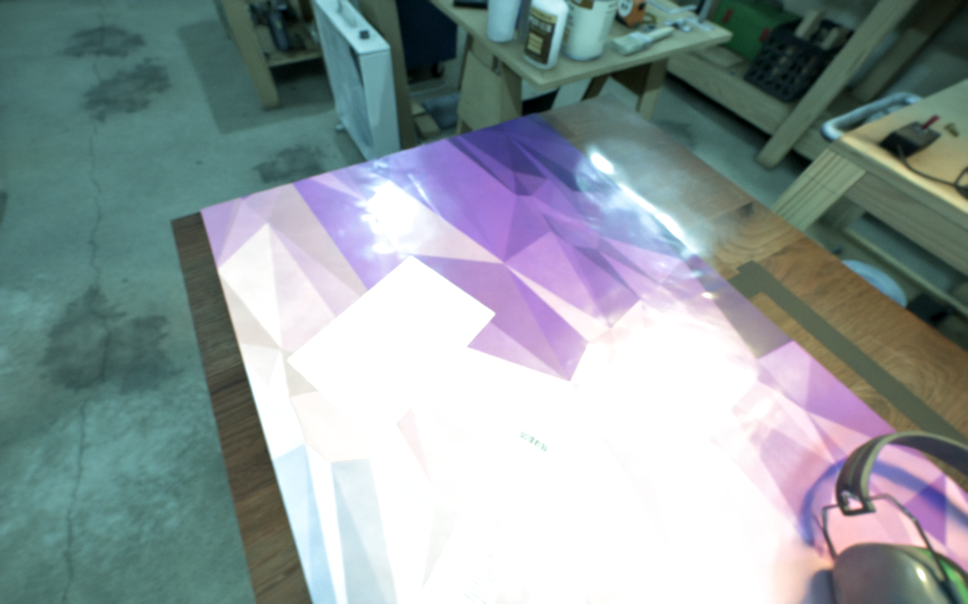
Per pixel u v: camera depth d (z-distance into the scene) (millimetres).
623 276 551
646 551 366
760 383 469
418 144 1894
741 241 604
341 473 389
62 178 1635
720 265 574
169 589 904
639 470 406
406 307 502
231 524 982
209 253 536
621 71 1324
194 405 1141
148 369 1194
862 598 312
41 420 1096
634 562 360
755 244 602
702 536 375
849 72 1540
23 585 894
